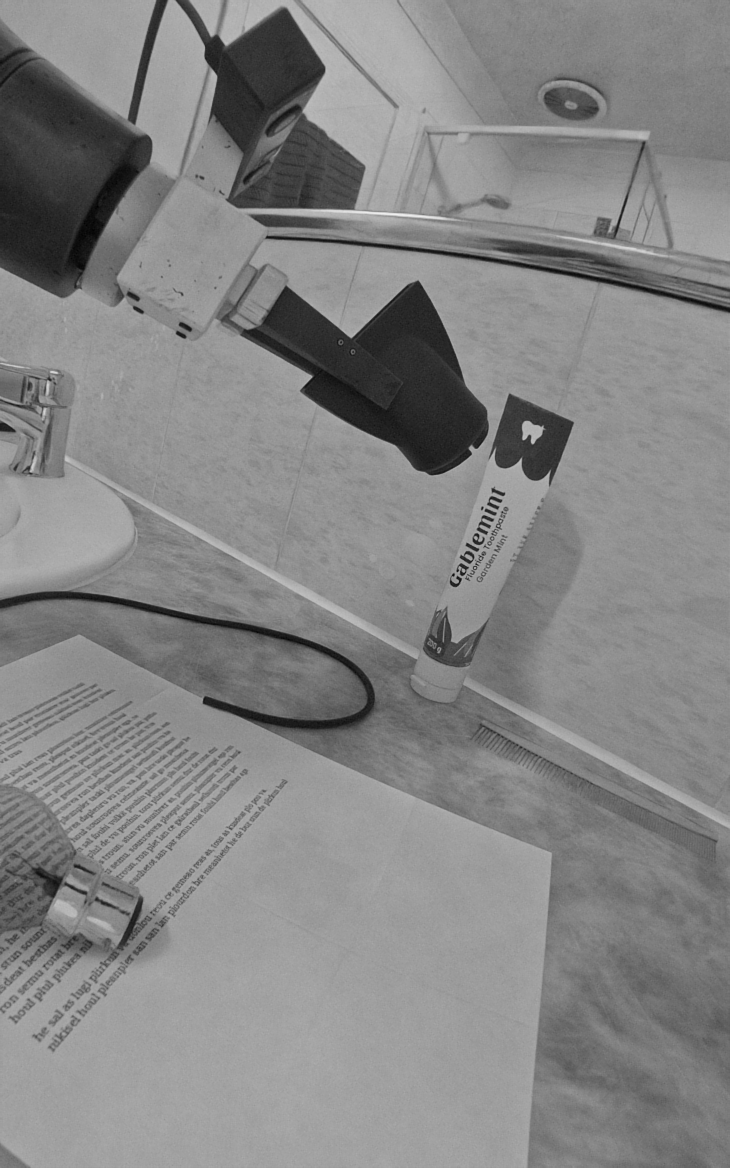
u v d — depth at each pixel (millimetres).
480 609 368
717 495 320
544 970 199
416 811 275
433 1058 155
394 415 278
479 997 181
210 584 471
